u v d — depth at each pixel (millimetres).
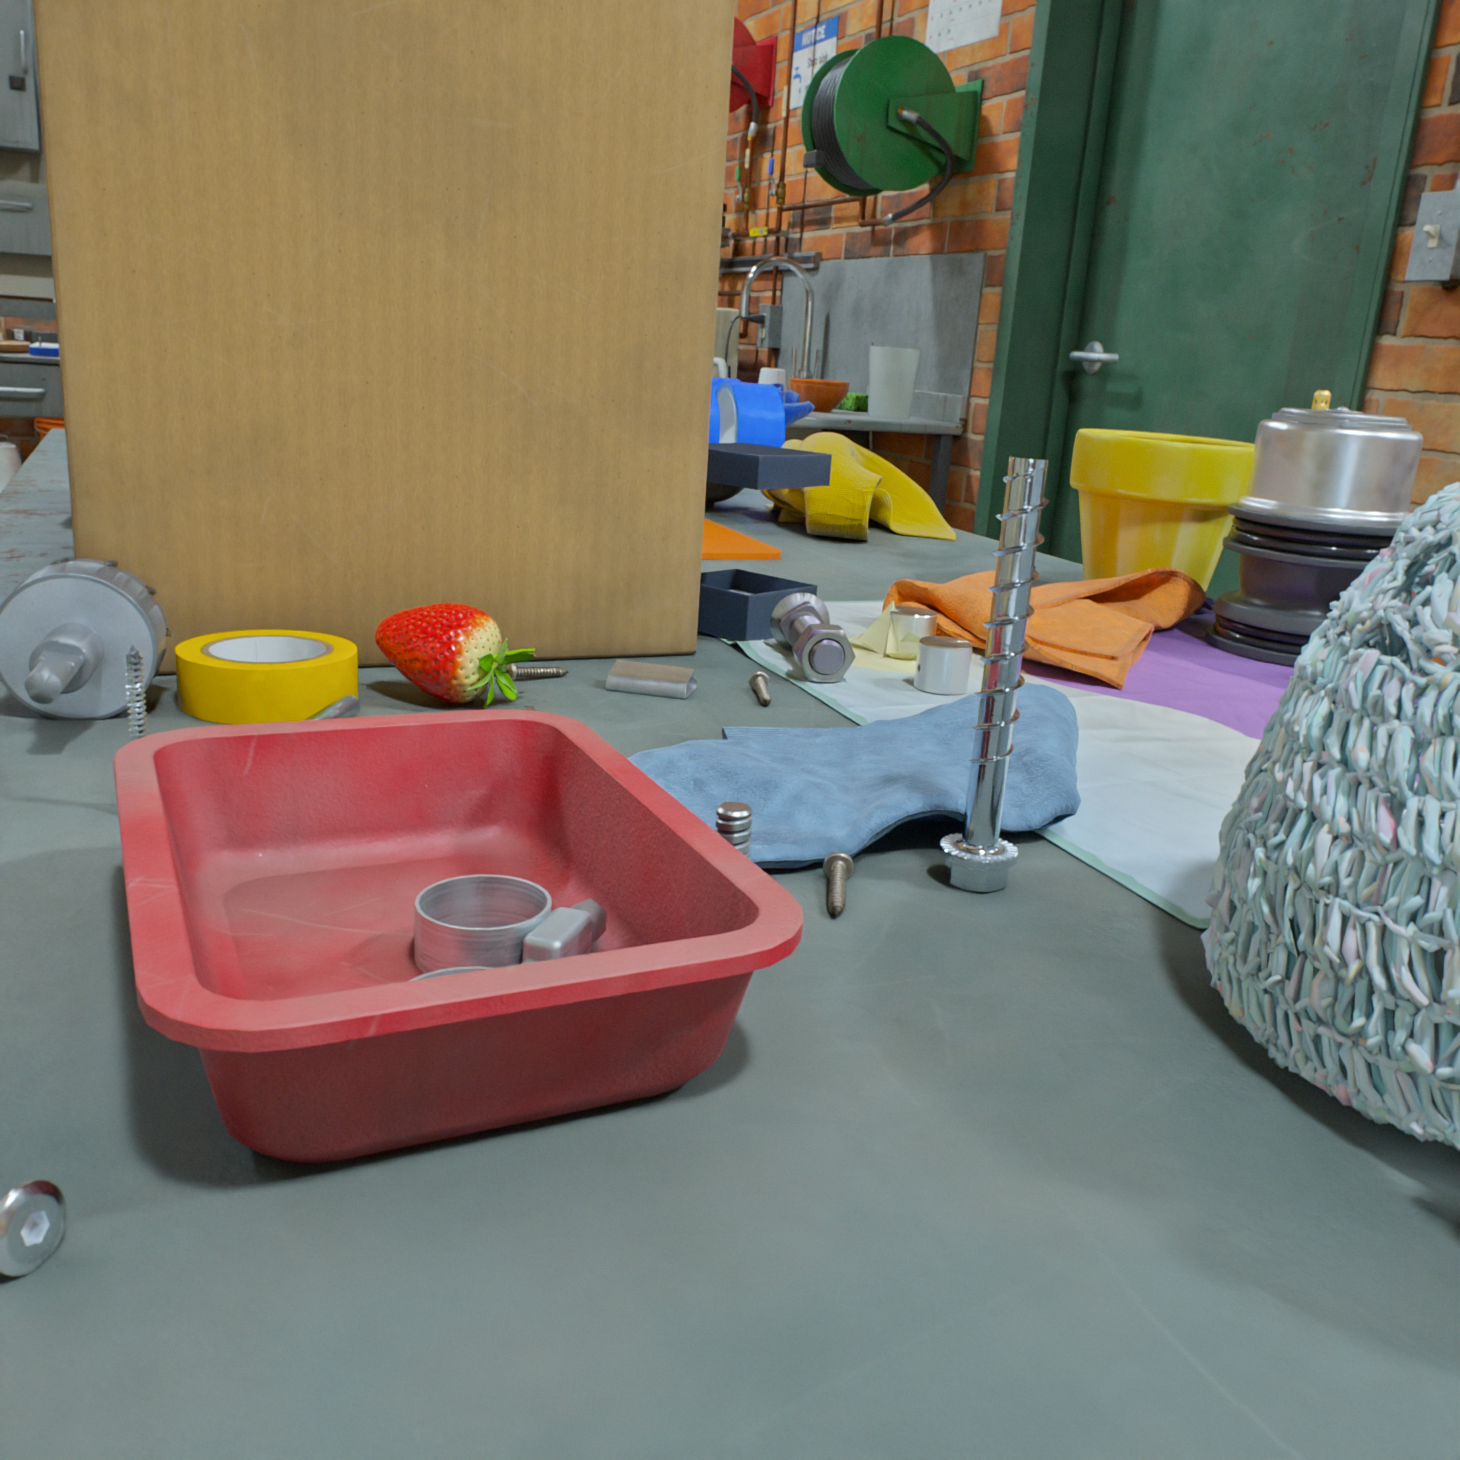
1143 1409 173
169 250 440
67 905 293
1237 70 2339
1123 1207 215
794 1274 193
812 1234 202
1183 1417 172
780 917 230
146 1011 188
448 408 494
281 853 314
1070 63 2603
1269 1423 172
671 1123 228
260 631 474
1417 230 1795
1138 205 2590
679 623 562
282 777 314
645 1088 229
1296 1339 188
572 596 537
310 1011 188
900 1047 259
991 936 313
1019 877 350
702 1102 235
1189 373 2486
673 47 493
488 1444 160
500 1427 163
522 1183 209
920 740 422
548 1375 171
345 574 495
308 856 316
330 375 473
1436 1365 185
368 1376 169
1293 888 255
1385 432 608
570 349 508
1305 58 2201
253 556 479
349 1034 188
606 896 295
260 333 459
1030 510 312
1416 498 1874
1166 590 701
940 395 2963
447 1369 171
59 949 273
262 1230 194
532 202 486
